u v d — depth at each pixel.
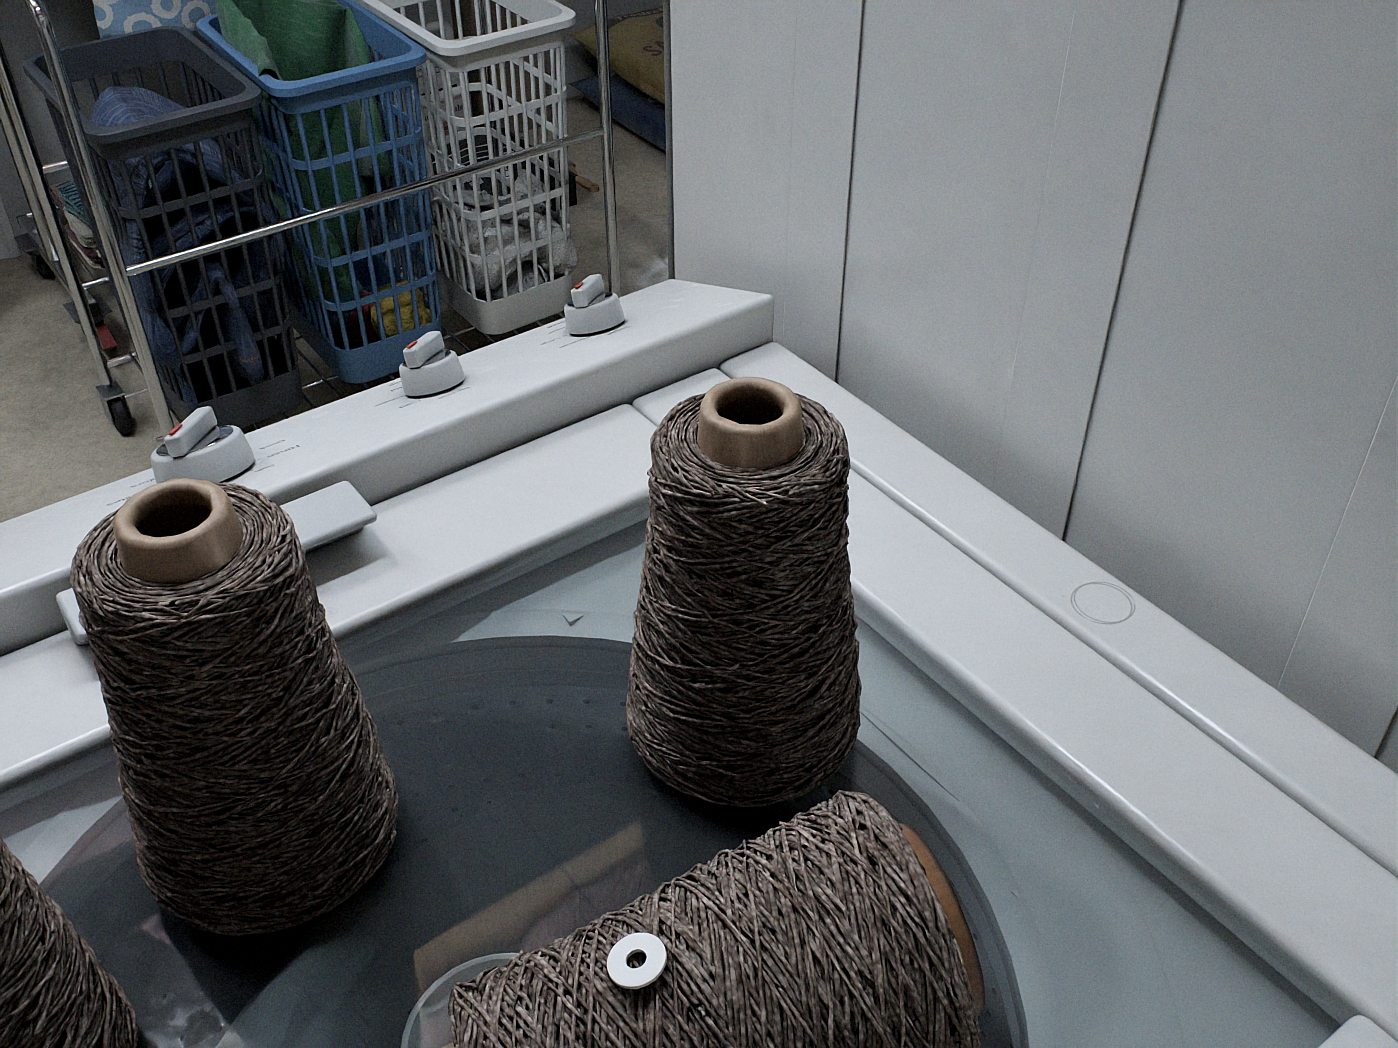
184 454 0.663
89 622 0.428
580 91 3.240
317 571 0.651
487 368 0.769
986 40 0.623
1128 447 0.647
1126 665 0.606
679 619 0.498
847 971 0.404
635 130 3.120
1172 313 0.596
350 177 2.225
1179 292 0.588
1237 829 0.534
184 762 0.449
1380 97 0.484
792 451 0.471
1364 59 0.483
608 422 0.743
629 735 0.565
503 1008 0.408
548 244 2.226
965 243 0.685
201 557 0.423
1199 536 0.632
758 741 0.519
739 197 0.830
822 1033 0.401
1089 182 0.603
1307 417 0.560
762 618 0.487
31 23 2.560
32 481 2.192
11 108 1.939
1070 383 0.660
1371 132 0.491
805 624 0.496
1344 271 0.521
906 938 0.404
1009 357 0.690
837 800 0.456
